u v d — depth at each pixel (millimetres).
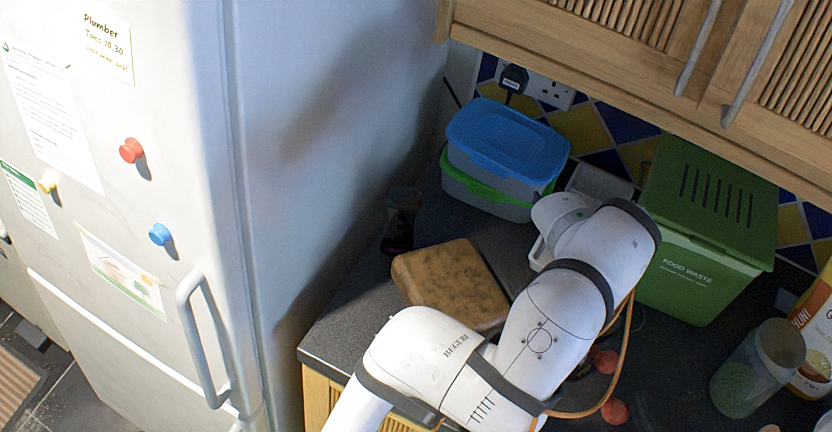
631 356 1039
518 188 1156
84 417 1738
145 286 924
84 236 925
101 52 599
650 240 682
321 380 1051
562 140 1155
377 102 1020
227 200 719
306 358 992
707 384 1015
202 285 823
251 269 866
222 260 770
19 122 799
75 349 1451
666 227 954
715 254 946
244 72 634
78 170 790
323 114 855
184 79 568
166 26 531
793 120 619
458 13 776
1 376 1757
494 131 1148
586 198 1225
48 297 1276
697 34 624
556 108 1256
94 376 1534
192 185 675
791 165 687
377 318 1036
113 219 832
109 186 775
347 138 970
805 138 620
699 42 588
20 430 1667
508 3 708
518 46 767
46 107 728
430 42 1129
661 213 951
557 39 709
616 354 1011
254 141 715
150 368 1200
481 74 1286
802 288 1170
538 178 1085
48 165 834
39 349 1848
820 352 924
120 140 689
